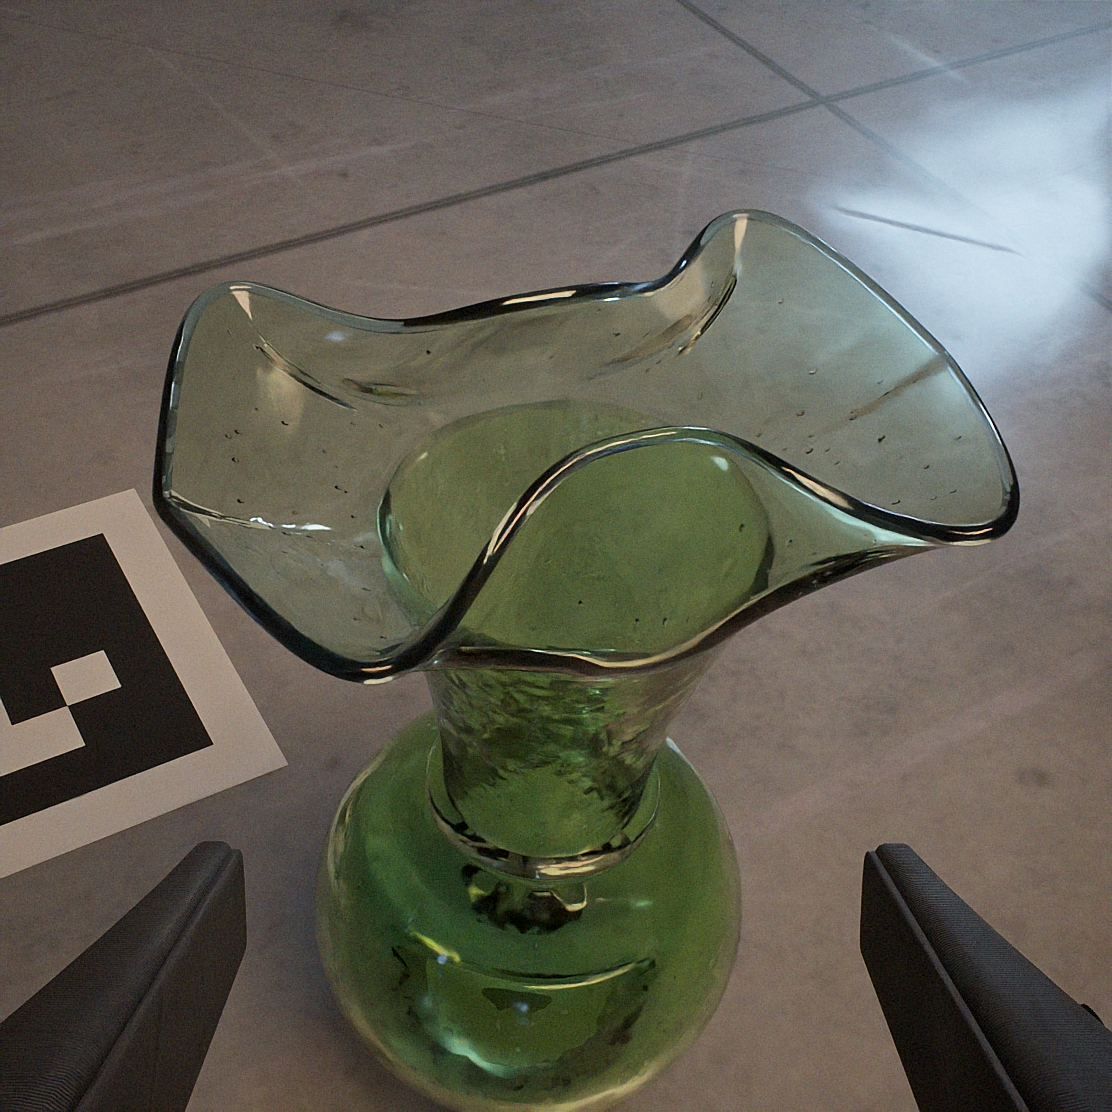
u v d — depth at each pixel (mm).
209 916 133
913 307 455
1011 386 431
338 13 561
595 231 470
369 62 536
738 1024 282
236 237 452
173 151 483
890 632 358
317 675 334
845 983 290
